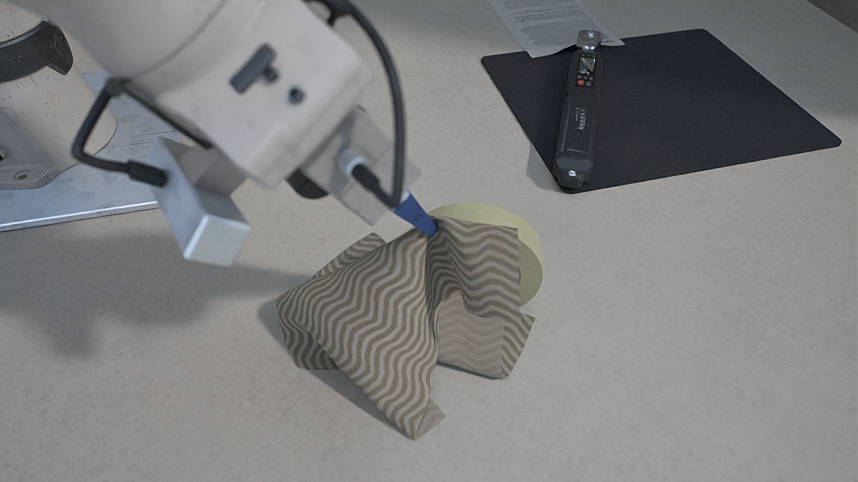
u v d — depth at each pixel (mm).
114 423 437
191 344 486
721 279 537
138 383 460
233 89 221
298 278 536
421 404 432
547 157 654
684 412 445
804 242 570
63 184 611
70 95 611
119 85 230
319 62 212
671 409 447
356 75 216
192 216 269
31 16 552
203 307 512
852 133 695
